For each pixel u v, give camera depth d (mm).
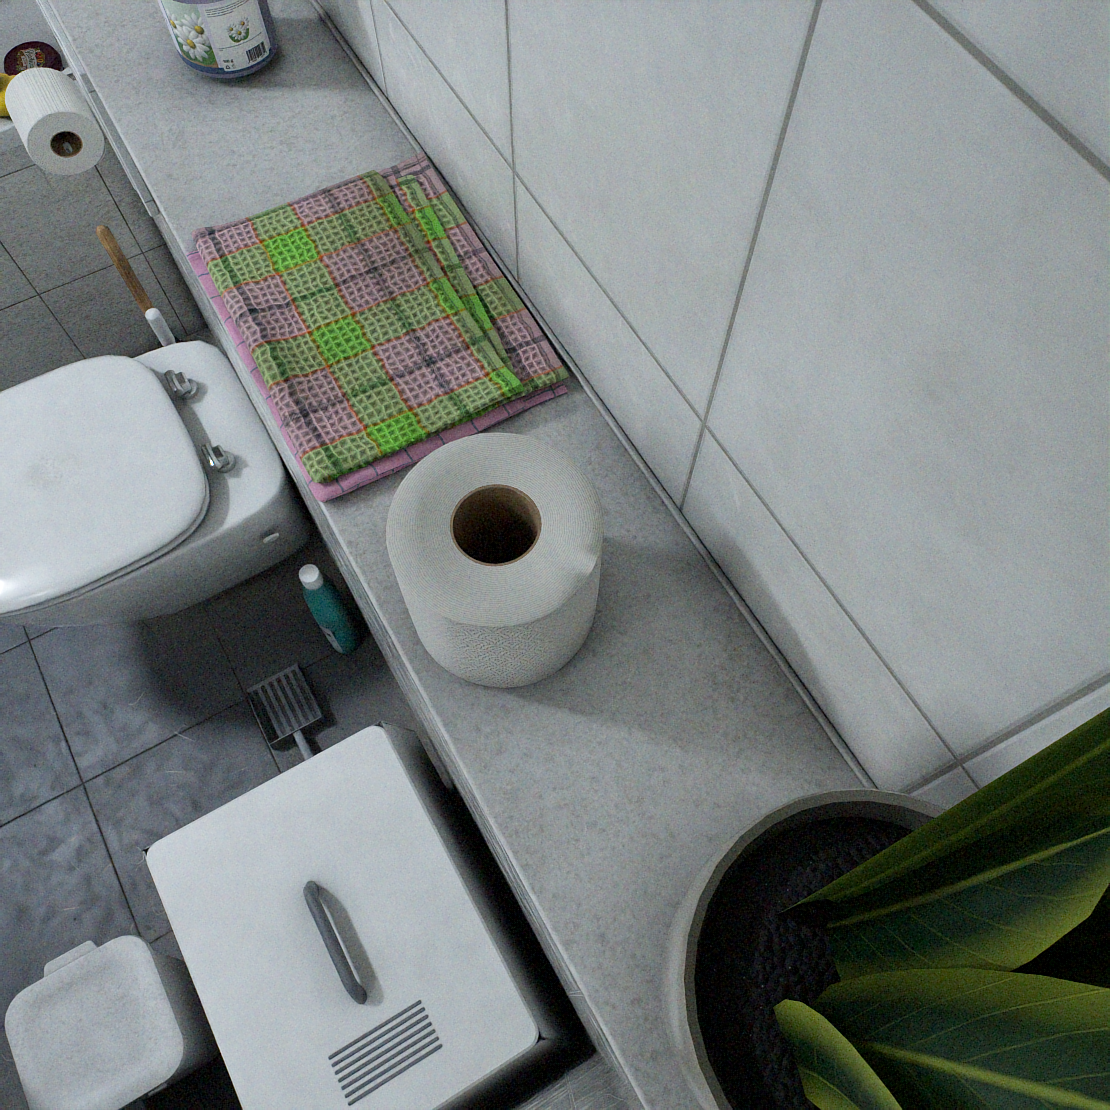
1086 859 181
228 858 1207
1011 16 228
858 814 390
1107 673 306
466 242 657
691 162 384
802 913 370
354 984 1116
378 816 1231
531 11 446
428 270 637
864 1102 247
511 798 508
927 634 392
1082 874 183
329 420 587
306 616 1776
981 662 367
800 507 439
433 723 830
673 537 573
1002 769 389
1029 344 271
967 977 232
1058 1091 152
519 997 1145
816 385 379
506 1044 1124
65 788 1641
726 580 557
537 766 516
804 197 330
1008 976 209
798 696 533
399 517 468
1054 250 248
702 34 338
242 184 686
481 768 515
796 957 363
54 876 1581
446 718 526
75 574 1312
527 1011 1139
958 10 240
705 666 540
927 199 280
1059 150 233
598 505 472
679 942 365
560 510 471
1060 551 299
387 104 714
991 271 271
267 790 1243
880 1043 255
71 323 1856
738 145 350
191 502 1361
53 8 762
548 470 480
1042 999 182
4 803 1629
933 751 434
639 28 372
